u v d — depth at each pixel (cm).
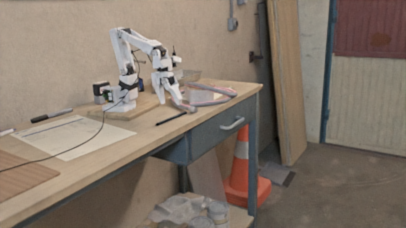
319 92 284.8
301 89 275.7
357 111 274.2
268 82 278.2
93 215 132.7
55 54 110.0
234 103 121.0
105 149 80.1
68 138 87.8
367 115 270.6
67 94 115.7
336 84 277.6
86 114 108.0
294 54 260.6
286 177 237.8
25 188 62.6
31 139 87.9
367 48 258.3
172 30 160.8
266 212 199.4
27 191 62.3
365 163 256.0
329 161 261.3
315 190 221.2
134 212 153.6
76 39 116.1
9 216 54.9
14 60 98.9
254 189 152.4
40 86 106.9
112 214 141.7
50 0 106.2
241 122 129.2
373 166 250.9
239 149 206.8
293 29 258.5
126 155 76.6
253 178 151.1
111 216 141.3
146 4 143.4
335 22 262.3
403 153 261.3
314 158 267.3
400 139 261.4
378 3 246.5
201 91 113.8
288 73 249.0
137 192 153.7
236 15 214.9
